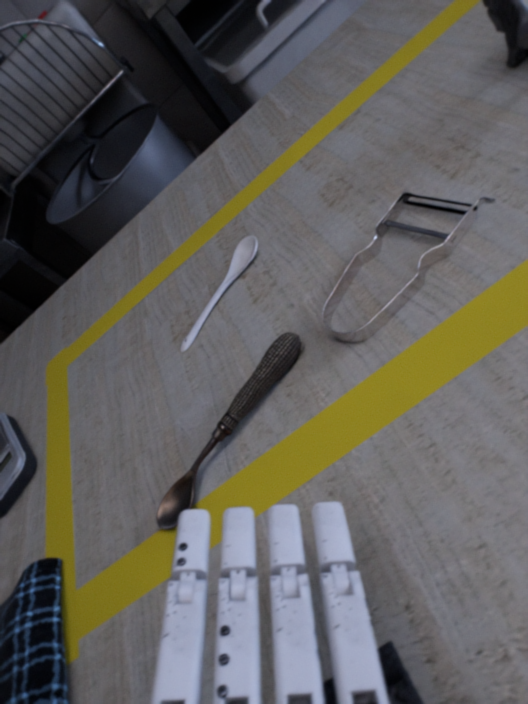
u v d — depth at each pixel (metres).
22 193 1.295
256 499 0.311
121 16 1.290
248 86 0.945
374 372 0.308
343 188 0.433
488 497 0.230
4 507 0.478
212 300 0.451
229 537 0.186
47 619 0.342
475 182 0.341
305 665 0.145
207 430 0.373
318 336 0.355
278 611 0.160
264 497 0.308
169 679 0.143
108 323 0.572
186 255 0.544
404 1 0.555
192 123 1.534
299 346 0.348
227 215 0.536
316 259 0.403
